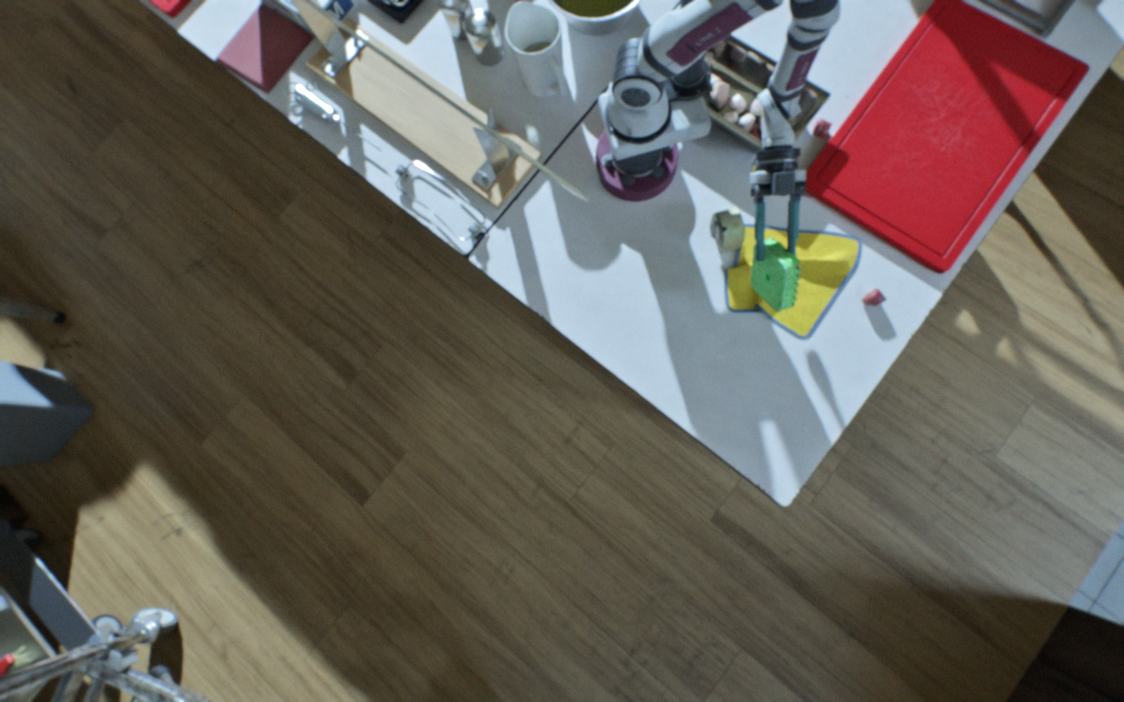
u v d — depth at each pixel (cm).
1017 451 165.0
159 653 178.7
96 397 199.1
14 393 174.0
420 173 120.8
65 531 190.2
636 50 84.0
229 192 210.6
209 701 154.0
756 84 116.1
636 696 162.2
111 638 163.1
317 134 125.4
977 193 105.6
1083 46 111.3
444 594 173.4
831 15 68.3
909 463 167.3
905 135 109.3
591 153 117.6
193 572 182.9
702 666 162.1
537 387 183.5
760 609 163.5
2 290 212.2
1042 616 155.9
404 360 190.1
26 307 192.9
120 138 220.7
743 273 108.1
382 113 122.5
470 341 189.1
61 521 191.1
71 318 206.7
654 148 99.3
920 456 167.4
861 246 107.7
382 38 128.9
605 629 166.7
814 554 165.0
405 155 122.1
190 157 215.6
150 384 198.0
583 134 118.7
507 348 187.3
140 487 190.6
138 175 216.3
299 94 124.0
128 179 216.4
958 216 105.0
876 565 162.7
